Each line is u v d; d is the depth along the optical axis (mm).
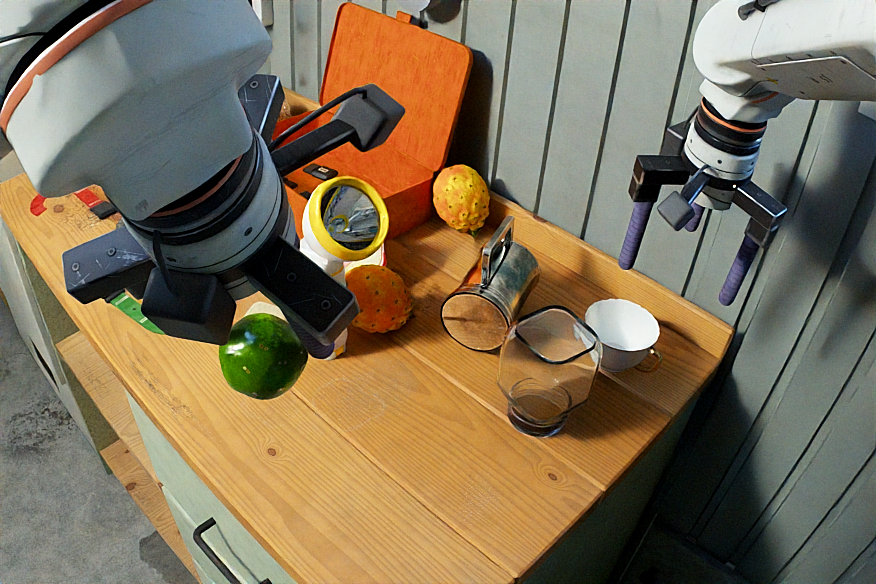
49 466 1665
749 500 990
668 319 929
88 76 157
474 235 1048
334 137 320
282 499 697
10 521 1518
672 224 567
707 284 888
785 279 799
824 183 707
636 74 820
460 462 750
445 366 857
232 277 298
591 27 831
